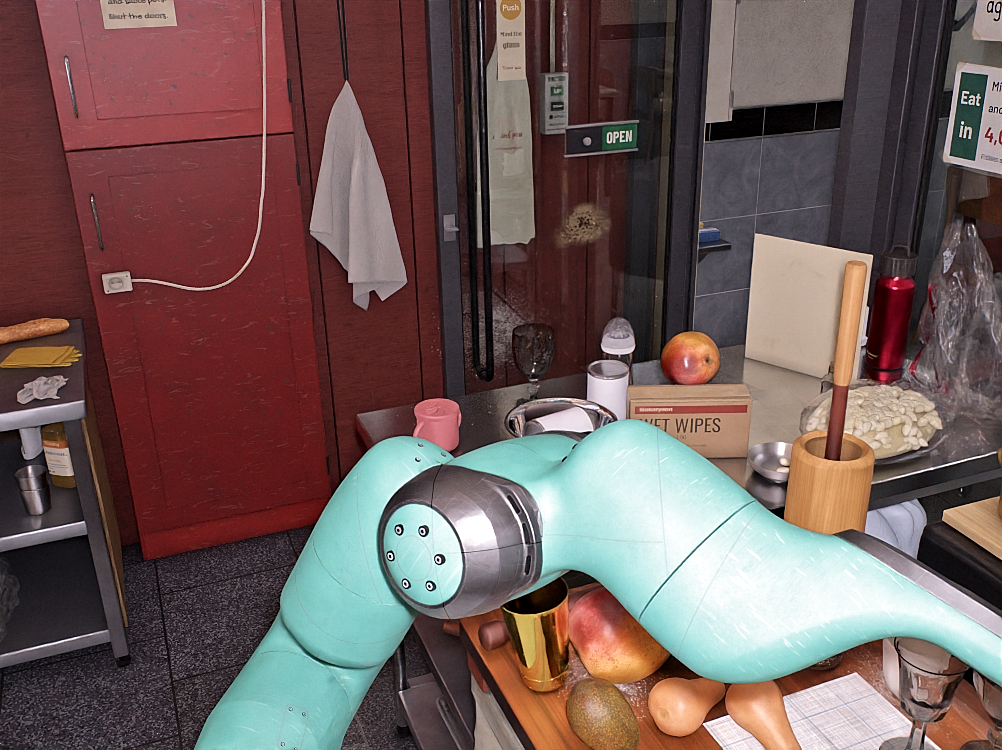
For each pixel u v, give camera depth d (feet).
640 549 2.006
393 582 2.206
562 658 4.099
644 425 2.167
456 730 7.083
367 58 9.326
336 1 8.696
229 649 8.672
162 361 9.206
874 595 1.897
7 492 8.341
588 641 4.023
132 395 9.222
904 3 7.360
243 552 10.055
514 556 2.093
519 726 4.020
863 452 4.295
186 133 8.566
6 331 8.526
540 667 4.073
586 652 4.043
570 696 3.818
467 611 2.137
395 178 9.851
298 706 2.754
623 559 2.032
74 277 9.060
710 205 13.316
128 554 10.058
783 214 13.822
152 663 8.521
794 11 12.749
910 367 7.273
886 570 1.917
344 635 2.604
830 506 4.256
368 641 2.628
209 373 9.416
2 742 7.702
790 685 4.168
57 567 9.172
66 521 7.902
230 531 10.181
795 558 1.945
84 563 9.224
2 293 8.881
